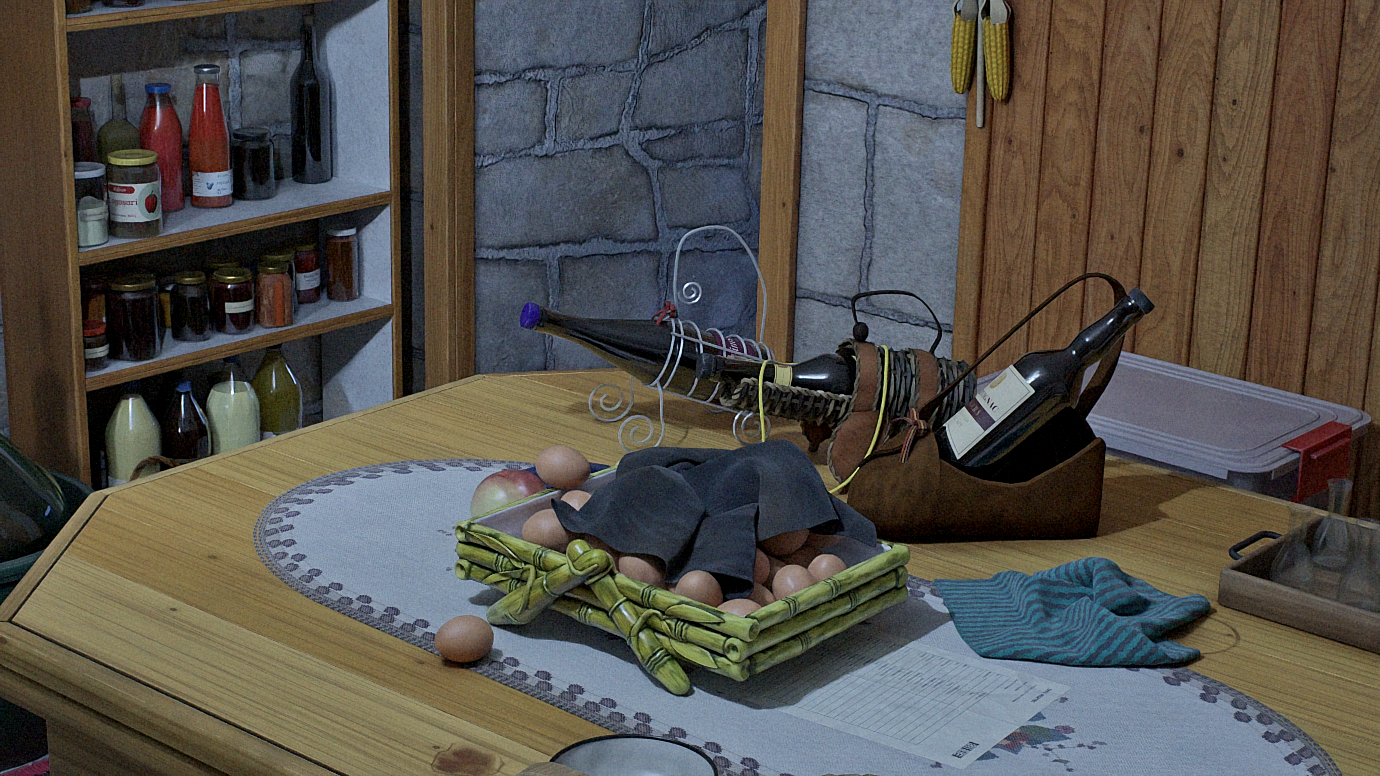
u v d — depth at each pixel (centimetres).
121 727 210.4
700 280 507.5
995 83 349.0
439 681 212.8
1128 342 347.3
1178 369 334.8
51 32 375.3
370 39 431.7
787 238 388.6
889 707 209.5
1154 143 338.0
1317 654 223.5
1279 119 322.9
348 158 443.3
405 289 461.5
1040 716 208.6
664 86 484.6
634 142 481.4
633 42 474.2
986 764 199.3
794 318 394.3
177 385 416.4
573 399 293.5
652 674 211.3
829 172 382.5
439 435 278.9
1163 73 333.7
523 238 463.2
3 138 391.8
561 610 219.3
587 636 223.0
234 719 204.1
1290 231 325.4
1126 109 339.0
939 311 373.3
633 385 299.7
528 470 265.0
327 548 242.8
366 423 282.4
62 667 214.6
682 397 277.4
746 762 198.5
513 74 451.4
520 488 242.6
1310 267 324.5
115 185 394.1
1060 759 200.5
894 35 367.6
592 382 300.5
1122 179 342.0
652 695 210.8
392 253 440.4
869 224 379.2
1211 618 231.4
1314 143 320.1
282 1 407.2
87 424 395.8
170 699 207.6
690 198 498.8
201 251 434.9
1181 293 339.4
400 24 446.0
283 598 230.2
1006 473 257.9
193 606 227.7
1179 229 337.4
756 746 201.5
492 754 199.0
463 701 208.9
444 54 435.9
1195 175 333.7
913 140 369.6
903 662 219.0
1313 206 322.2
